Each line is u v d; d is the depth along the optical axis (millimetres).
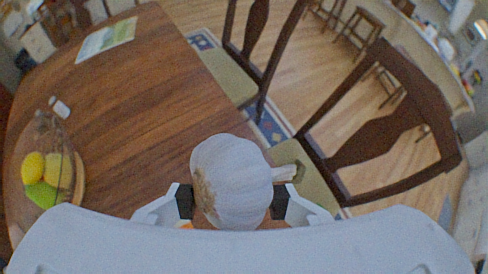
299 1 450
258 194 82
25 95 364
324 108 550
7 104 795
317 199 622
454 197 1135
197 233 57
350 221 60
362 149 491
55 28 1223
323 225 60
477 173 1083
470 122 1264
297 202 88
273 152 687
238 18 1884
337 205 616
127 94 400
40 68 433
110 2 1639
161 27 534
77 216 50
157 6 616
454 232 833
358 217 61
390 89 1708
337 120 1370
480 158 1053
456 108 903
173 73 439
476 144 1169
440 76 1000
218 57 880
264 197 83
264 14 608
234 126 389
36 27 917
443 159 236
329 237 53
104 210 280
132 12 596
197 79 435
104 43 484
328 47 1834
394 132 372
